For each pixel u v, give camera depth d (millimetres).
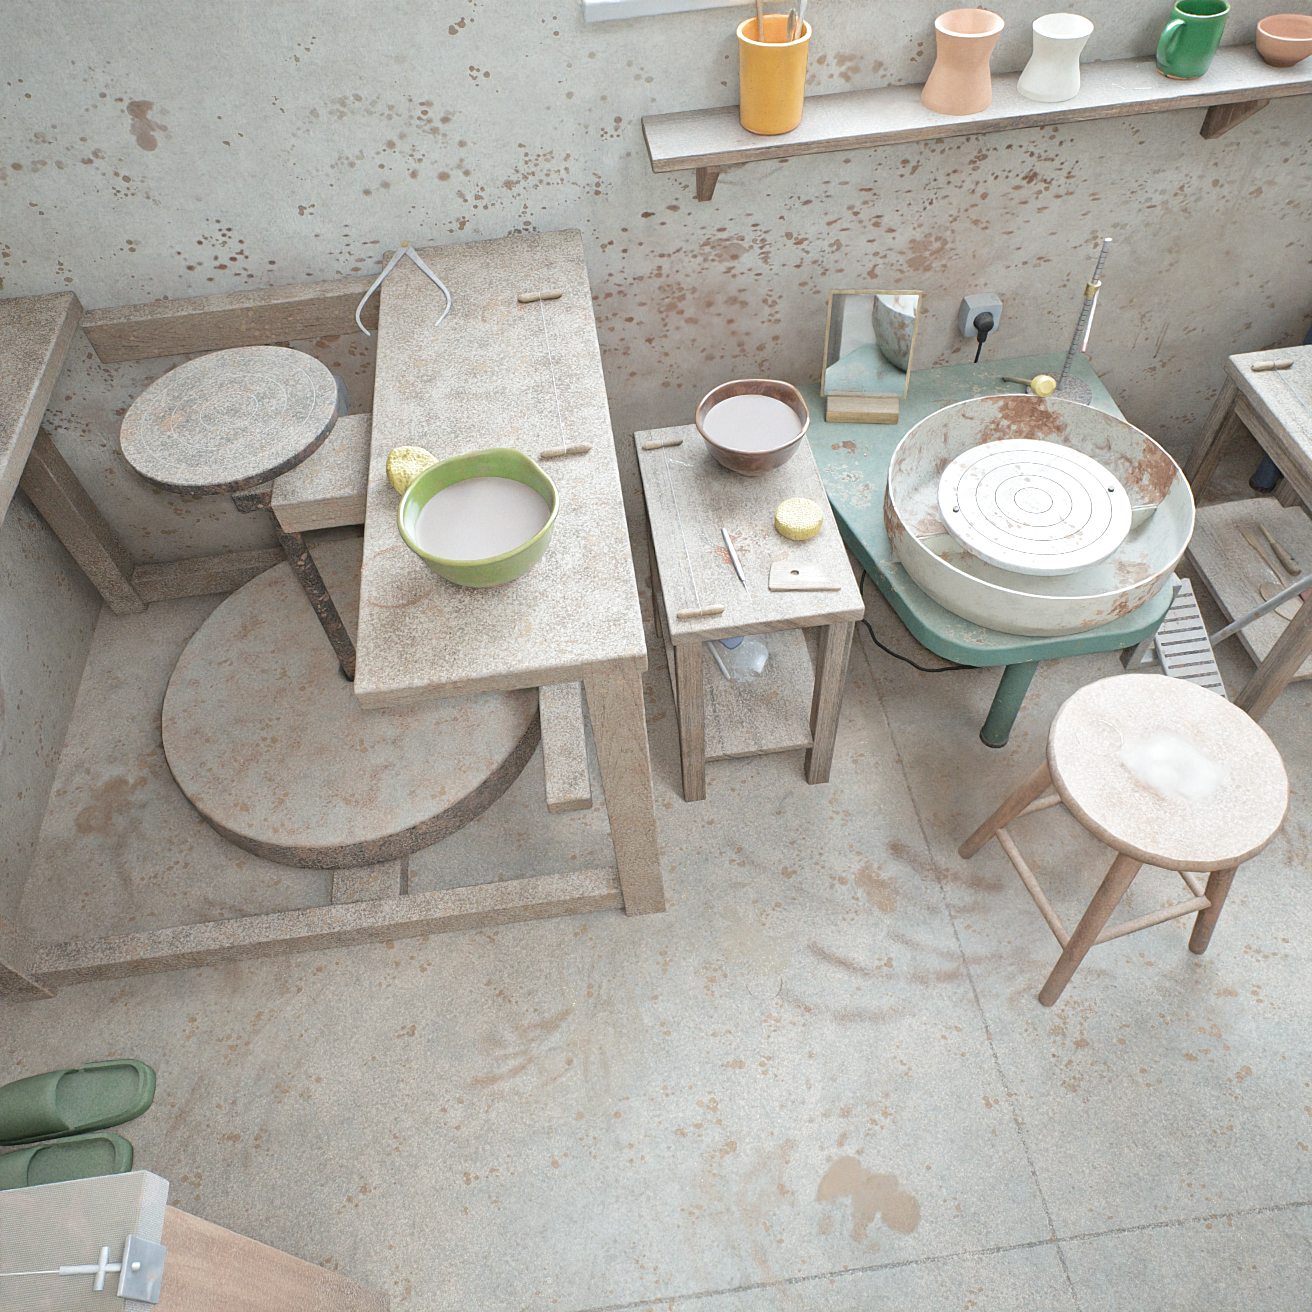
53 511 2014
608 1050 1626
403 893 1779
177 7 1450
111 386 1921
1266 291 2073
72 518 2033
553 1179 1516
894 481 1728
